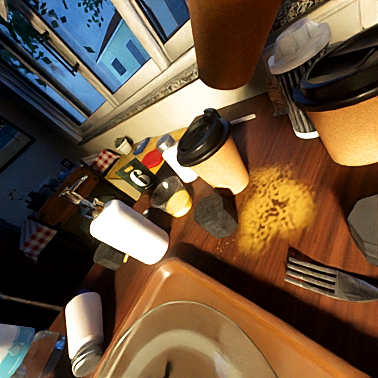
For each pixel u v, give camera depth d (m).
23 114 1.757
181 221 0.368
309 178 0.255
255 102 0.460
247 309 0.190
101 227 0.276
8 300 1.022
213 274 0.259
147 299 0.290
